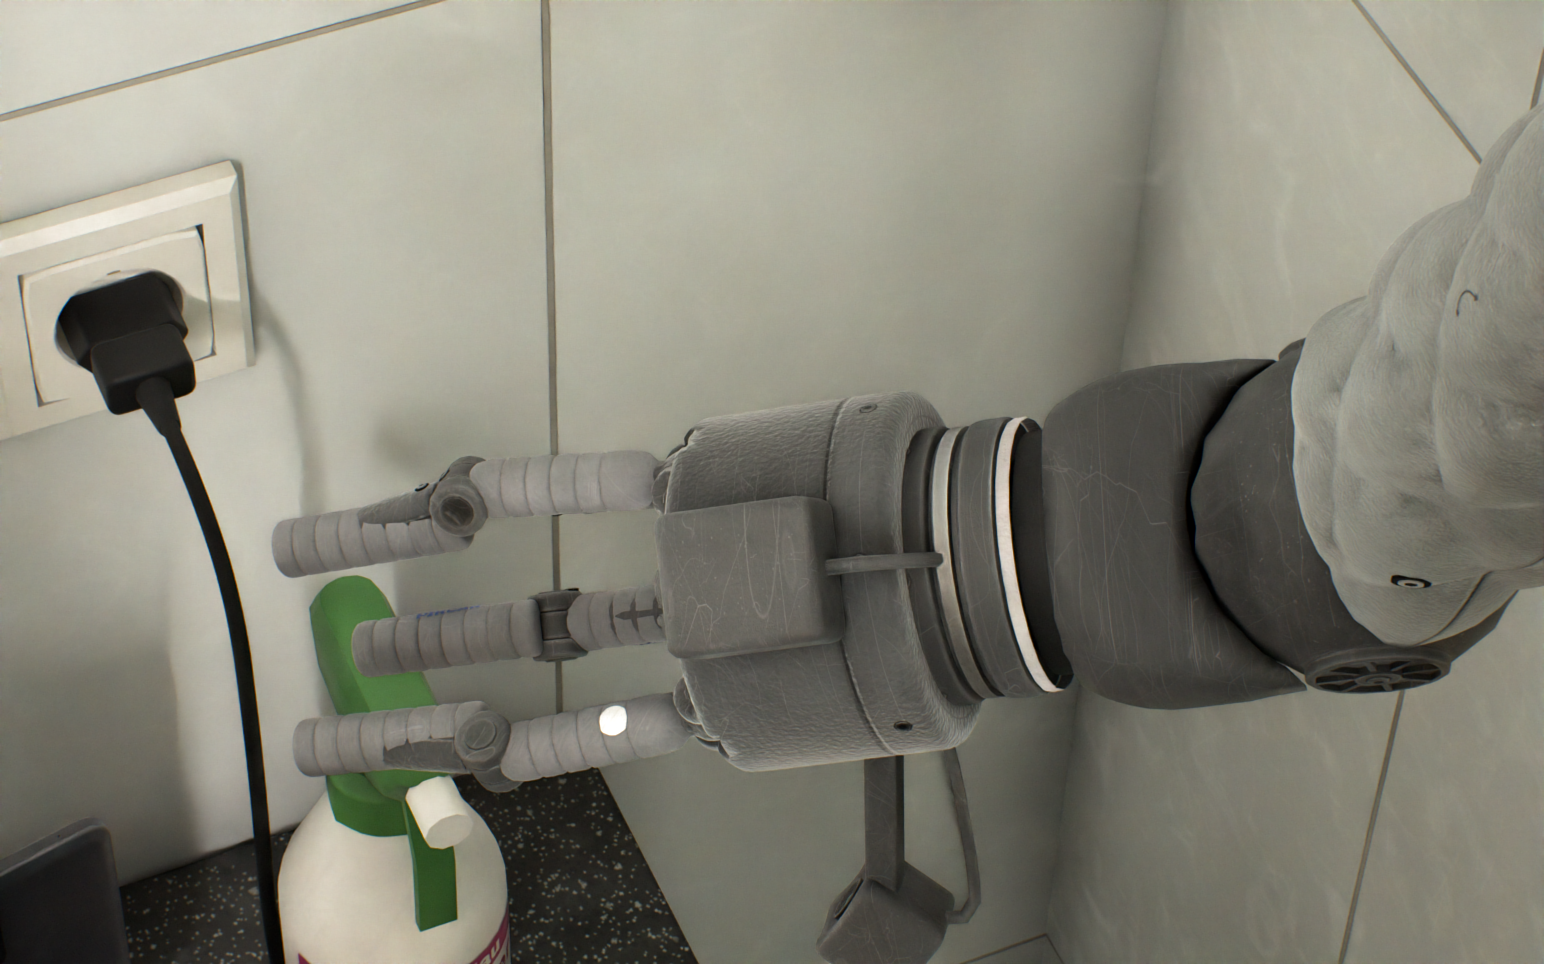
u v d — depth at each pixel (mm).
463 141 1231
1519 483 784
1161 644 902
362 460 1315
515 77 1221
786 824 1566
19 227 1176
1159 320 1402
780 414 940
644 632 995
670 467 940
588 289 1302
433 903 1226
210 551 1172
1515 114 1125
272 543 972
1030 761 1605
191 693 1363
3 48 1131
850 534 908
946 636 917
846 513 909
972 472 915
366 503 1331
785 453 924
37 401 1224
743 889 1586
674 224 1297
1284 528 884
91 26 1138
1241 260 1324
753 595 891
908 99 1301
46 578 1293
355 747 963
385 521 963
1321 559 880
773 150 1291
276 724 1393
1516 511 803
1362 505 835
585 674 1445
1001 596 908
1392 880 1355
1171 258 1377
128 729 1363
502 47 1210
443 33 1196
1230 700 915
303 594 1351
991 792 1610
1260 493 887
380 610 1213
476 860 1270
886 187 1326
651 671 1460
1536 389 758
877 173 1320
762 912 1603
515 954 1401
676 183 1284
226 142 1191
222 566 1175
